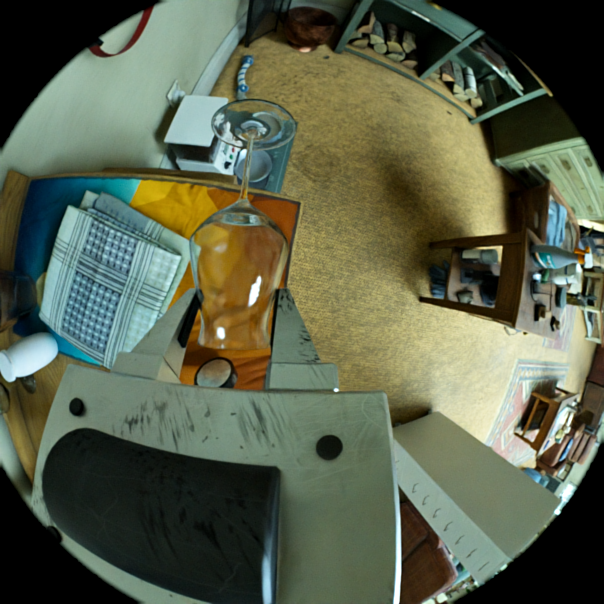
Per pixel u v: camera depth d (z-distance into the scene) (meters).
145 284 0.237
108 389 0.061
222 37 0.658
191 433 0.054
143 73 0.372
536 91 0.493
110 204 0.215
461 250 1.021
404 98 1.064
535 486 0.490
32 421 0.229
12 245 0.194
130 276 0.234
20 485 0.156
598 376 2.199
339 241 1.109
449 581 0.541
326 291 1.129
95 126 0.324
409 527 1.067
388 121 1.069
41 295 0.220
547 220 0.964
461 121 1.155
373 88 1.025
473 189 1.226
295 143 1.008
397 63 0.928
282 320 0.104
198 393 0.062
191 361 0.275
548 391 1.843
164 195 0.243
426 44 0.807
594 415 1.987
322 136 1.025
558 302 0.670
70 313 0.216
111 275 0.229
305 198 1.055
